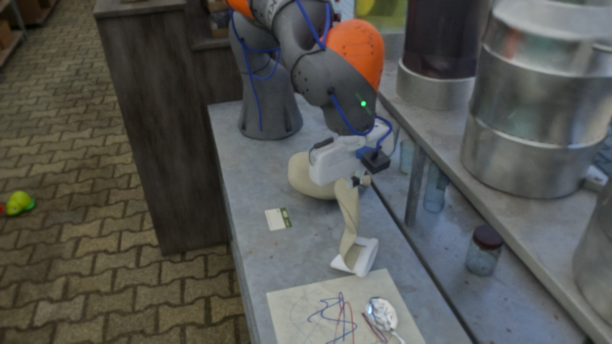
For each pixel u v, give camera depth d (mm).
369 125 886
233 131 1654
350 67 790
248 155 1525
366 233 1210
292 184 1266
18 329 2005
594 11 731
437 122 1194
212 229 2332
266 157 1512
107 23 1646
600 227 683
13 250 2409
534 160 879
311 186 1251
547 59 771
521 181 914
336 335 962
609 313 676
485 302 1117
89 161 3079
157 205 2161
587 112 809
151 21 1682
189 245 2354
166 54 1766
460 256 1244
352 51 787
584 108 803
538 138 851
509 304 1110
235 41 1448
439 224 1349
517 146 880
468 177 998
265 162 1489
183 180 2118
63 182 2895
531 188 916
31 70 4405
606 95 797
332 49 794
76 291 2173
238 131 1653
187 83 1856
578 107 801
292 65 834
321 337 959
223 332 1975
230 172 1448
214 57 1823
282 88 1543
